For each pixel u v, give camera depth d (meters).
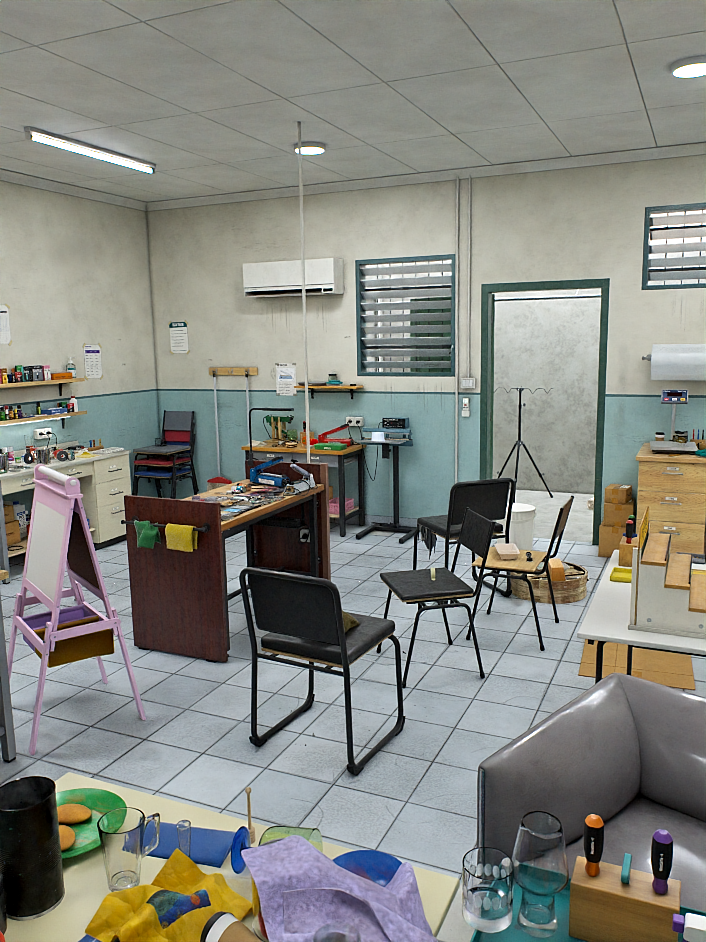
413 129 5.038
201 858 1.432
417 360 7.162
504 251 6.256
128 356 7.459
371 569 5.788
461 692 3.765
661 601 2.540
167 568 4.192
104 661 4.207
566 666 4.038
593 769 1.933
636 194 5.797
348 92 4.254
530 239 6.159
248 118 4.719
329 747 3.281
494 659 4.141
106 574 5.783
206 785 3.017
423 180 6.414
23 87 4.073
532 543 6.256
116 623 3.392
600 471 6.229
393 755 3.209
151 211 7.558
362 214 6.691
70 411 6.618
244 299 7.297
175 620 4.228
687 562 2.756
